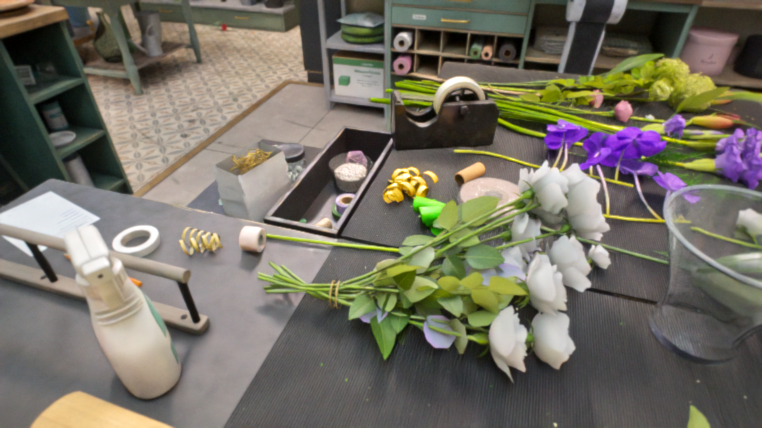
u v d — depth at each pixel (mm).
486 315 504
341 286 549
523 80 1198
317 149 1085
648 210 733
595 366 500
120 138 2813
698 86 1002
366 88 3012
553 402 466
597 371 495
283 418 451
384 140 981
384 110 3012
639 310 565
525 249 579
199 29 4806
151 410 461
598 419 452
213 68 3834
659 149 755
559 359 480
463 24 2348
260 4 4782
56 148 1951
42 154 1899
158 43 3557
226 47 4303
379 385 482
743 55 2340
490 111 860
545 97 1033
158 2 4934
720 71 2363
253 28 4782
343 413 456
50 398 472
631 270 622
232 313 564
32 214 727
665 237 677
